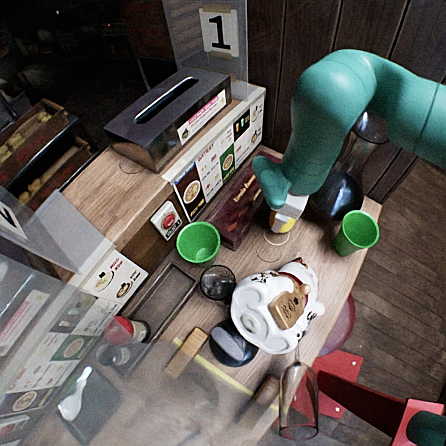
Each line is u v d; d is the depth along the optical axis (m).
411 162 0.407
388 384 0.948
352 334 1.136
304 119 0.213
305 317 0.370
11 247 0.266
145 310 0.463
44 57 4.302
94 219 0.359
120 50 2.876
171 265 0.497
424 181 1.612
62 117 0.975
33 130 1.040
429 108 0.127
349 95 0.163
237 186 0.532
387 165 0.458
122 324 0.344
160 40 1.416
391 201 1.545
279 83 0.484
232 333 0.391
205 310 0.462
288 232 0.536
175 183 0.403
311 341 0.411
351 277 0.467
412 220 1.448
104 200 0.377
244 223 0.483
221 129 0.441
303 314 0.375
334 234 0.522
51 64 4.016
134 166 0.410
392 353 1.036
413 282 1.228
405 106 0.140
